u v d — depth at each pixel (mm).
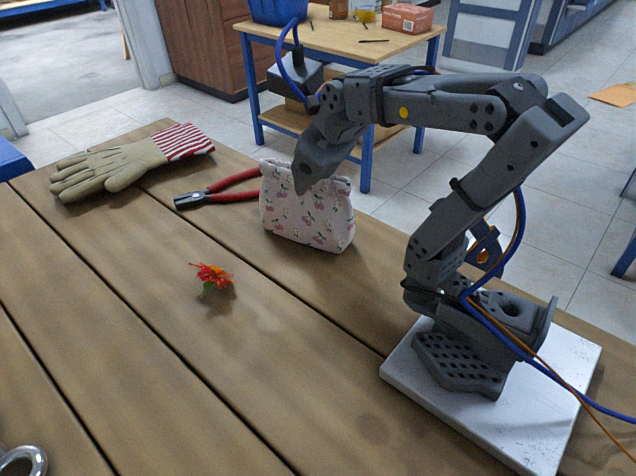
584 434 337
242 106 2899
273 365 393
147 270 495
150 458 331
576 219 1859
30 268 502
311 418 353
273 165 477
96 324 435
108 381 384
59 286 478
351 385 376
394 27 1845
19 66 3709
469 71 3241
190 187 629
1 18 4993
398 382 361
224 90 2890
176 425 351
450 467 321
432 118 259
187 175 655
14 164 688
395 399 364
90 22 4882
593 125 2552
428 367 364
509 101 226
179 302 456
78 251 526
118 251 522
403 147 2397
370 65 1622
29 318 443
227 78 2790
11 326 436
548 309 316
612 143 2376
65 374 391
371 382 377
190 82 3176
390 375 365
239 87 2865
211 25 2603
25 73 3558
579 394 308
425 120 264
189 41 2859
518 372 363
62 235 551
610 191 2017
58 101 3058
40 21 4998
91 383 383
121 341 418
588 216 1873
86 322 437
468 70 3242
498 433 323
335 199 466
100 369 394
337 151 390
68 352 409
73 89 3236
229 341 415
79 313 447
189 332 425
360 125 379
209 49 2752
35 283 483
